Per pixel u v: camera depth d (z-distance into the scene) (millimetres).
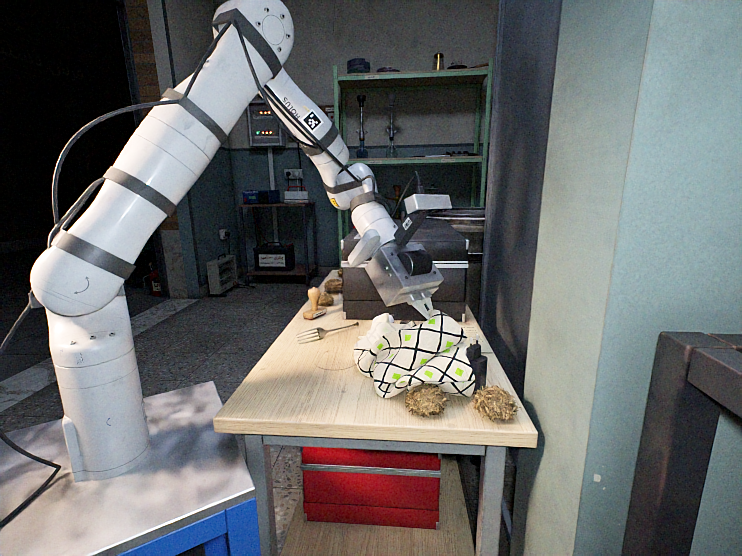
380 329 725
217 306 2880
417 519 843
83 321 534
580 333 423
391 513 846
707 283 358
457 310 928
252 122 3405
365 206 739
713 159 333
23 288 3479
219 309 2810
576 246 434
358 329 894
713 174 336
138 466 567
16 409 1590
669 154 335
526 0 770
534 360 566
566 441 458
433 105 3348
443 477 994
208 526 502
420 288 688
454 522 864
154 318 2640
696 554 428
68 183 6966
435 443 572
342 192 769
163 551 479
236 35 513
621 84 352
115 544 447
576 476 433
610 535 432
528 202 737
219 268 3077
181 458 581
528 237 735
